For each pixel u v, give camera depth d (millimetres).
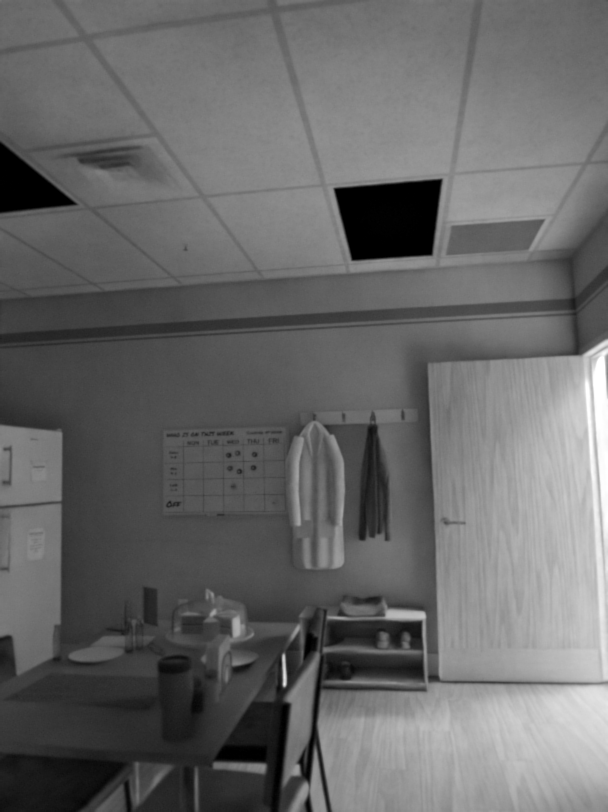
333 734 3211
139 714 1584
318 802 2536
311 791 2628
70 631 4533
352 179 3020
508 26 1966
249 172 2928
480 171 2952
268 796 1410
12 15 1858
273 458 4408
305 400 4428
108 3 1830
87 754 1383
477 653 3941
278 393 4464
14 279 4407
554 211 3438
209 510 4443
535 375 4060
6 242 3706
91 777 1795
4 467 3721
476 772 2752
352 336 4421
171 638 2289
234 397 4512
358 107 2414
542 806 2443
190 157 2773
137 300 4708
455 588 4003
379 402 4344
